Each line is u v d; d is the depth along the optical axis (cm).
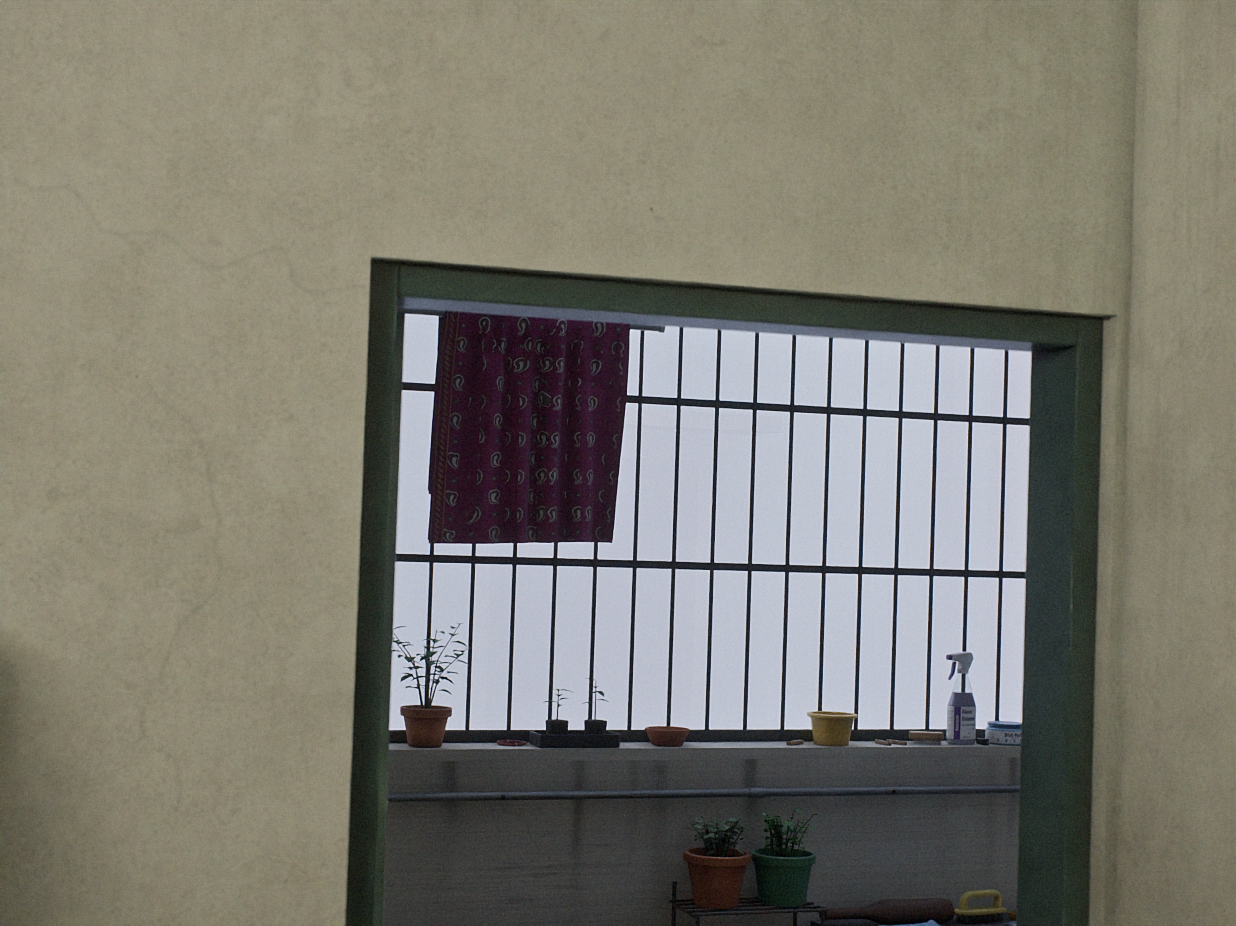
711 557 534.9
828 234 244.2
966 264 250.6
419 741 493.5
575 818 503.4
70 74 214.2
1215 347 240.9
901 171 247.8
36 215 212.6
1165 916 245.4
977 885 541.7
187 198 218.0
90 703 213.3
